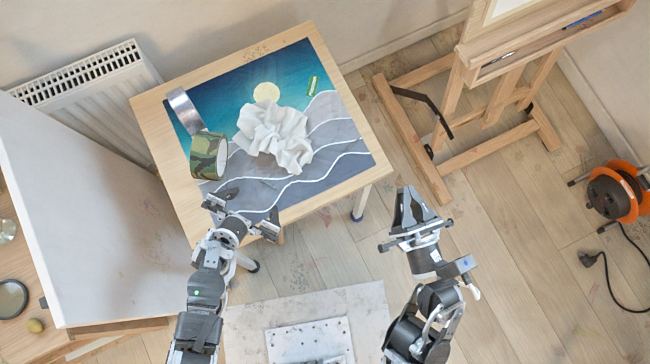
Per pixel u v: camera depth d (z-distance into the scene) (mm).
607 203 1767
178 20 1292
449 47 2085
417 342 825
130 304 1109
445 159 1963
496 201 1923
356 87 2038
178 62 1459
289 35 1293
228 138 1221
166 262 1455
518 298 1833
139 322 1543
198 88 1254
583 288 1843
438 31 2092
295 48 1283
